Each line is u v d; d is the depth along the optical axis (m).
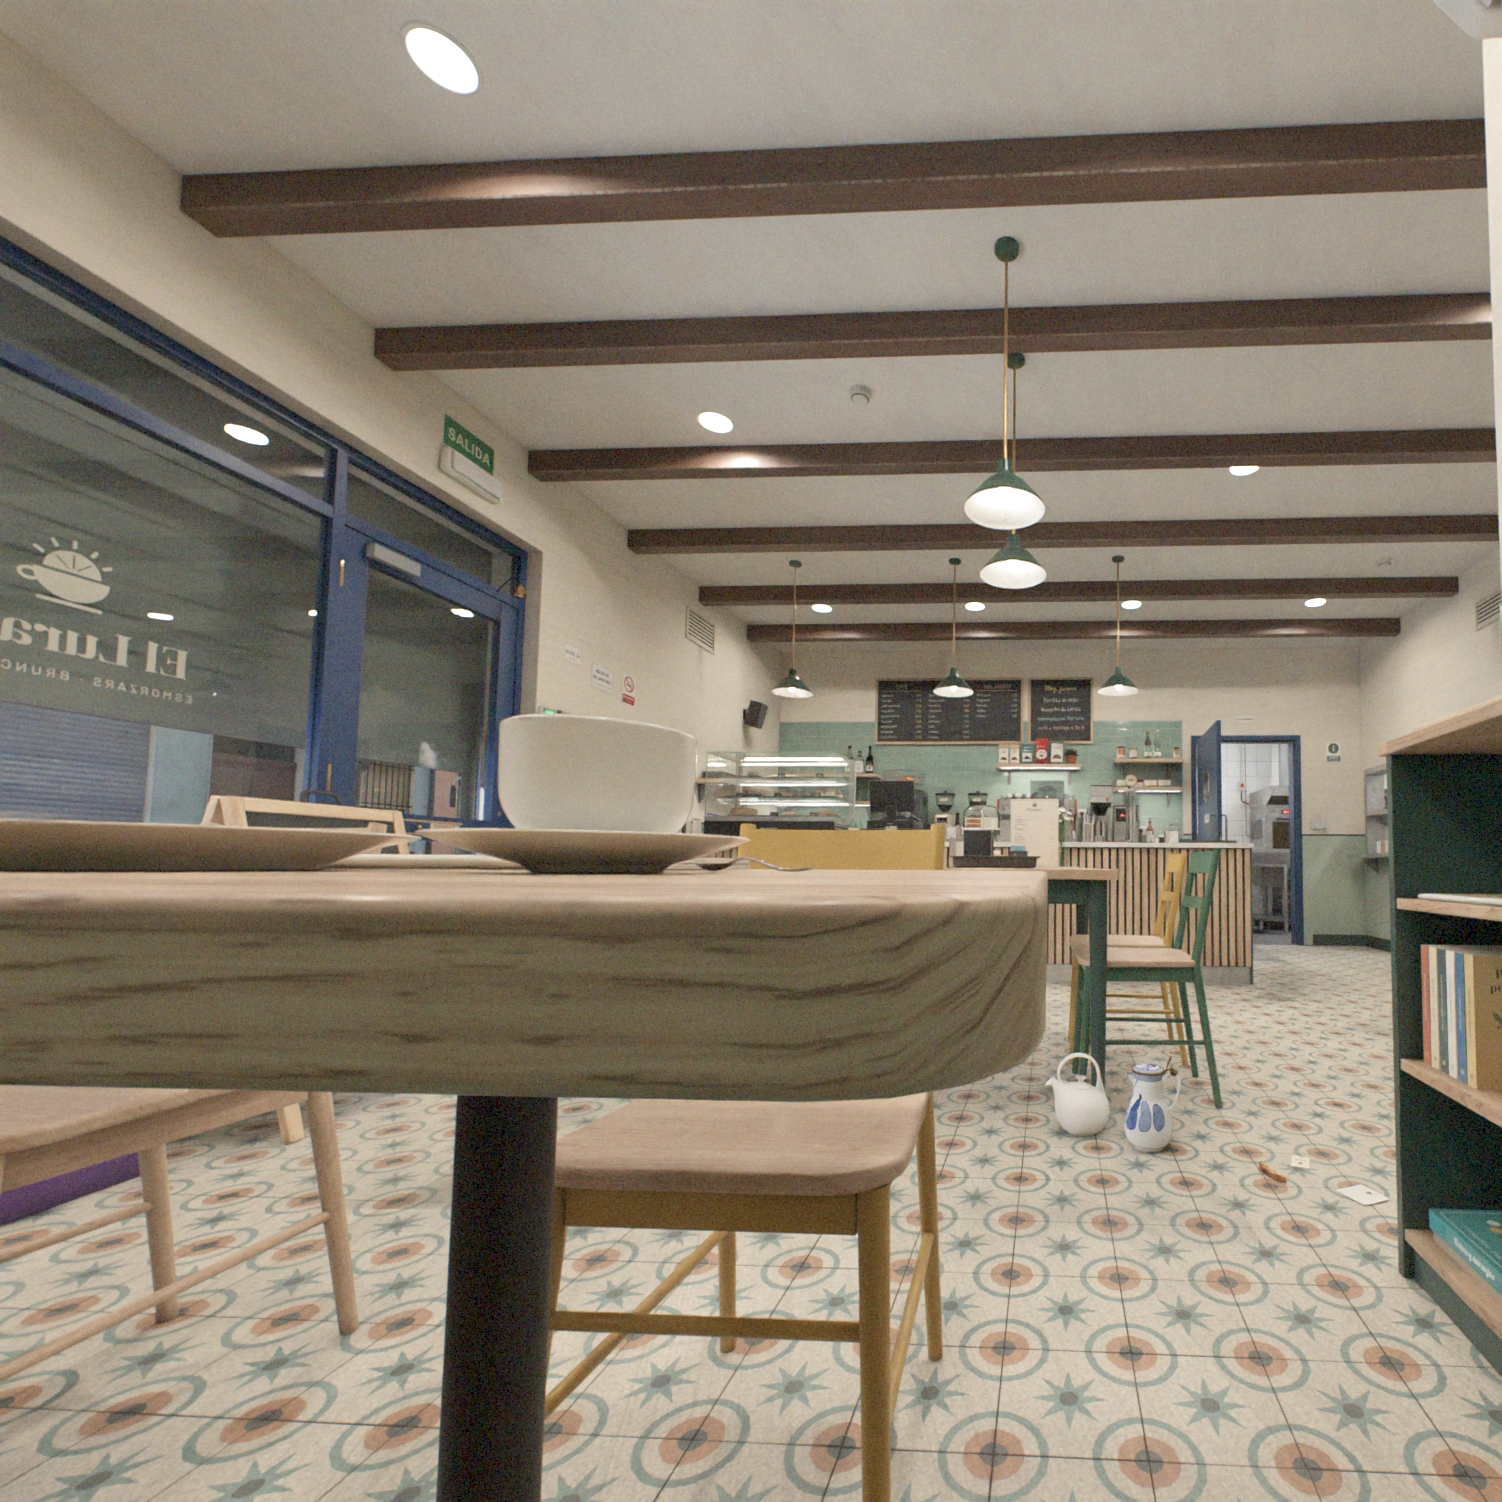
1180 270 2.642
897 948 0.102
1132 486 4.141
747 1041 0.099
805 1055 0.099
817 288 2.736
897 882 0.194
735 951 0.100
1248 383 3.255
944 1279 1.285
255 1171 1.716
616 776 0.326
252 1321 1.156
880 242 2.532
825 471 3.780
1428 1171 1.307
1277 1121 2.100
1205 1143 1.929
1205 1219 1.511
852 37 1.906
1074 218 2.433
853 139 2.174
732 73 1.995
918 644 7.115
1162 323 2.784
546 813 0.320
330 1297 1.220
